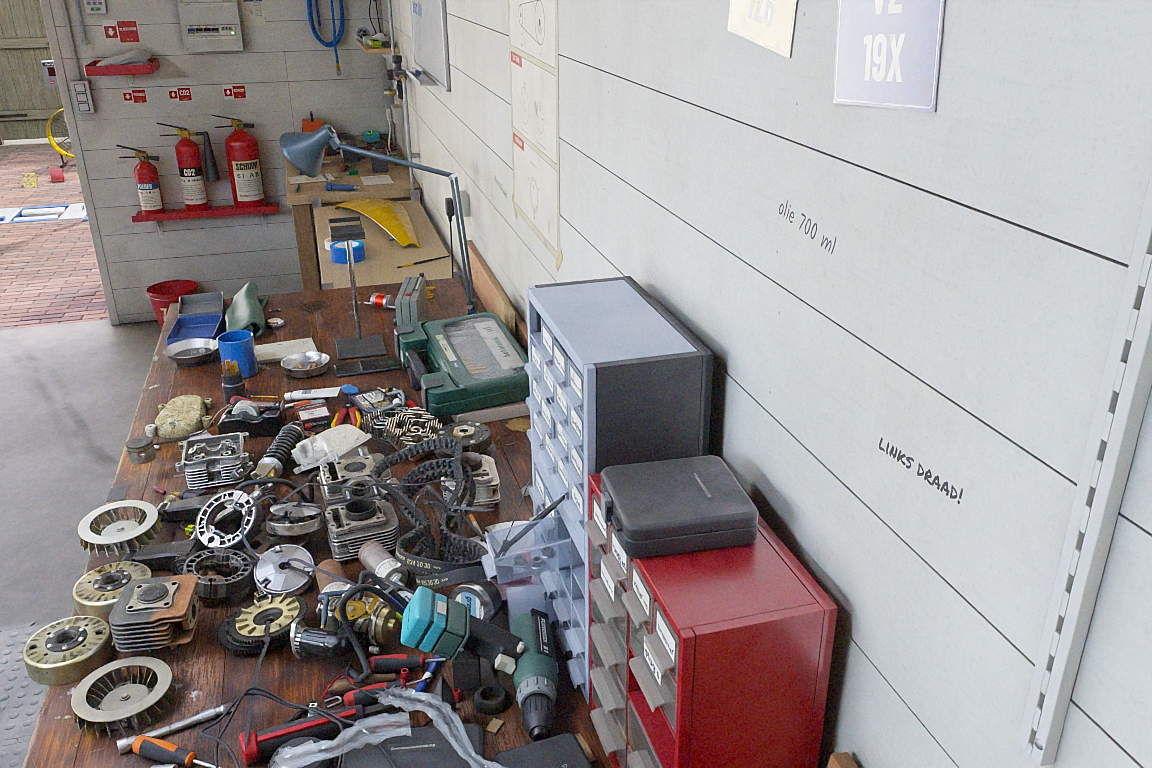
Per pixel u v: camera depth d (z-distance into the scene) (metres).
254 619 1.403
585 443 1.120
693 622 0.876
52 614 2.899
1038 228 0.619
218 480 1.800
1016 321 0.649
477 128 2.588
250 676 1.333
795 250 0.939
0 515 3.412
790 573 0.943
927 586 0.788
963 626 0.747
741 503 0.987
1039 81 0.603
